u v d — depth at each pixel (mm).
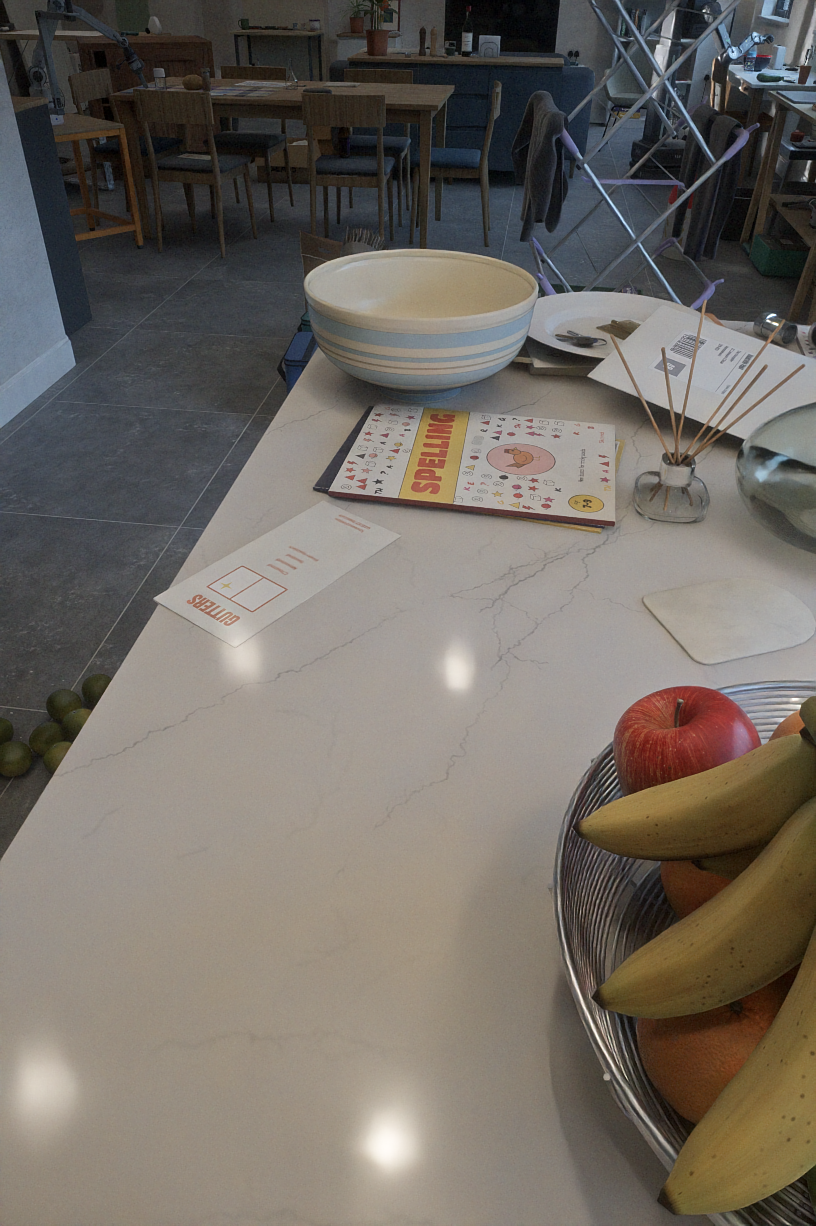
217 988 447
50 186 3538
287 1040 426
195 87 4786
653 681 643
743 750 413
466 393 1065
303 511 834
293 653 664
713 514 839
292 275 4574
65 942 467
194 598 716
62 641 2117
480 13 8433
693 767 408
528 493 843
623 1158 386
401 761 576
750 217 5045
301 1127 395
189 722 603
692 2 5955
